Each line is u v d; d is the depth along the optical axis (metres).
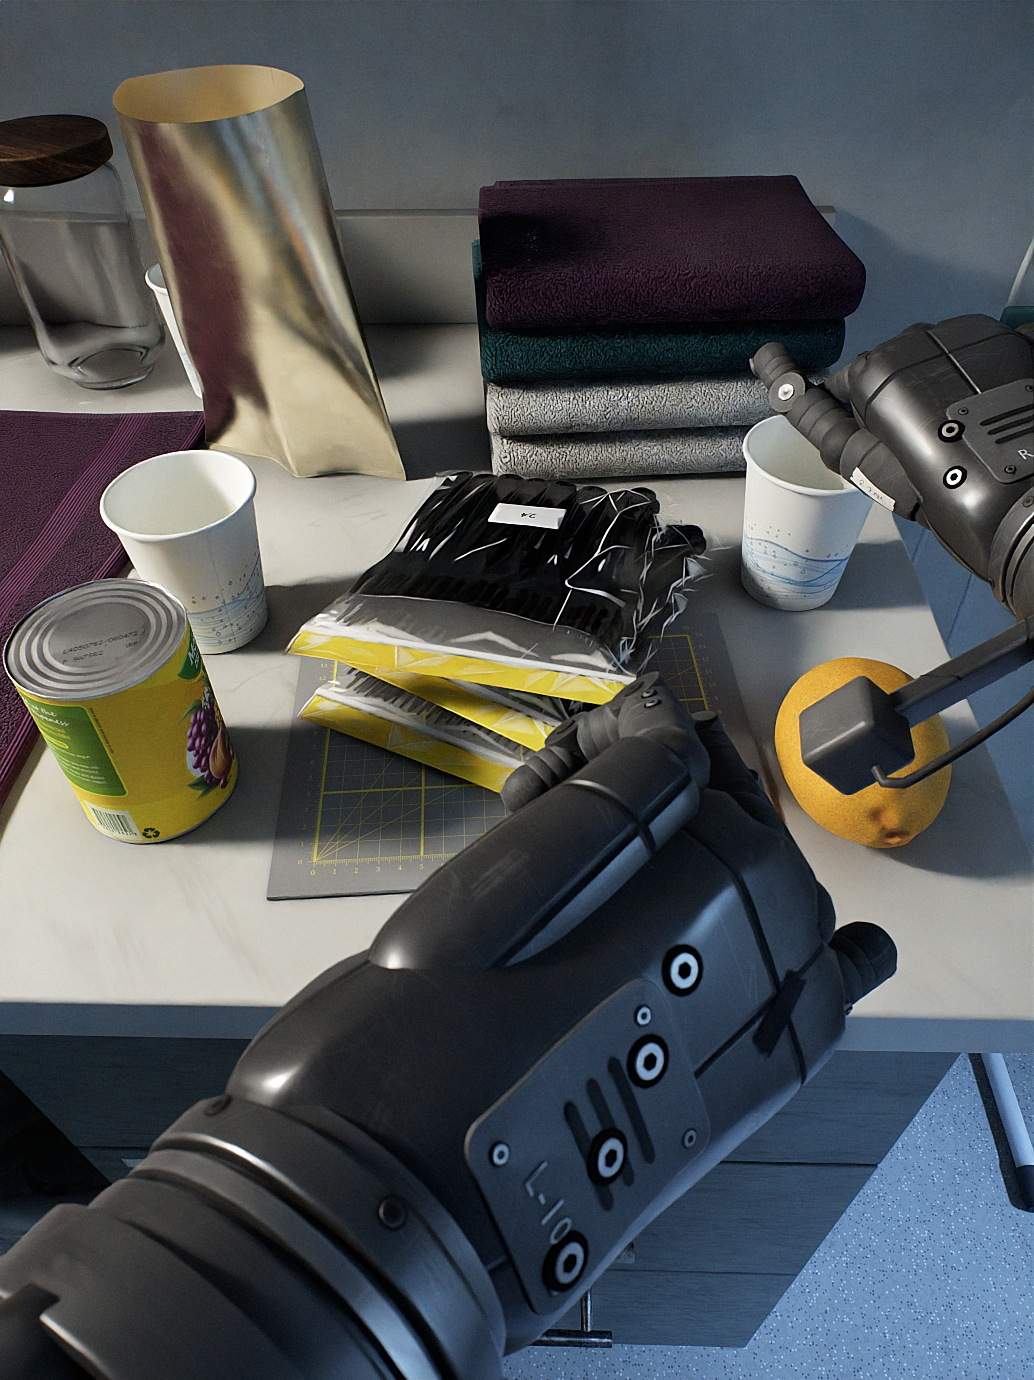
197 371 0.643
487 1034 0.140
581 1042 0.145
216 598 0.521
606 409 0.621
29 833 0.468
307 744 0.501
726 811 0.172
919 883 0.440
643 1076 0.149
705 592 0.584
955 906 0.431
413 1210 0.122
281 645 0.558
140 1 0.692
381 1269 0.115
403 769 0.488
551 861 0.155
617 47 0.704
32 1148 1.046
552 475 0.656
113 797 0.436
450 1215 0.132
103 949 0.424
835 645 0.549
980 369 0.346
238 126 0.487
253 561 0.530
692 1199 0.641
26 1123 1.061
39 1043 0.491
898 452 0.353
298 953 0.421
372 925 0.430
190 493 0.548
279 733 0.510
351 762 0.492
